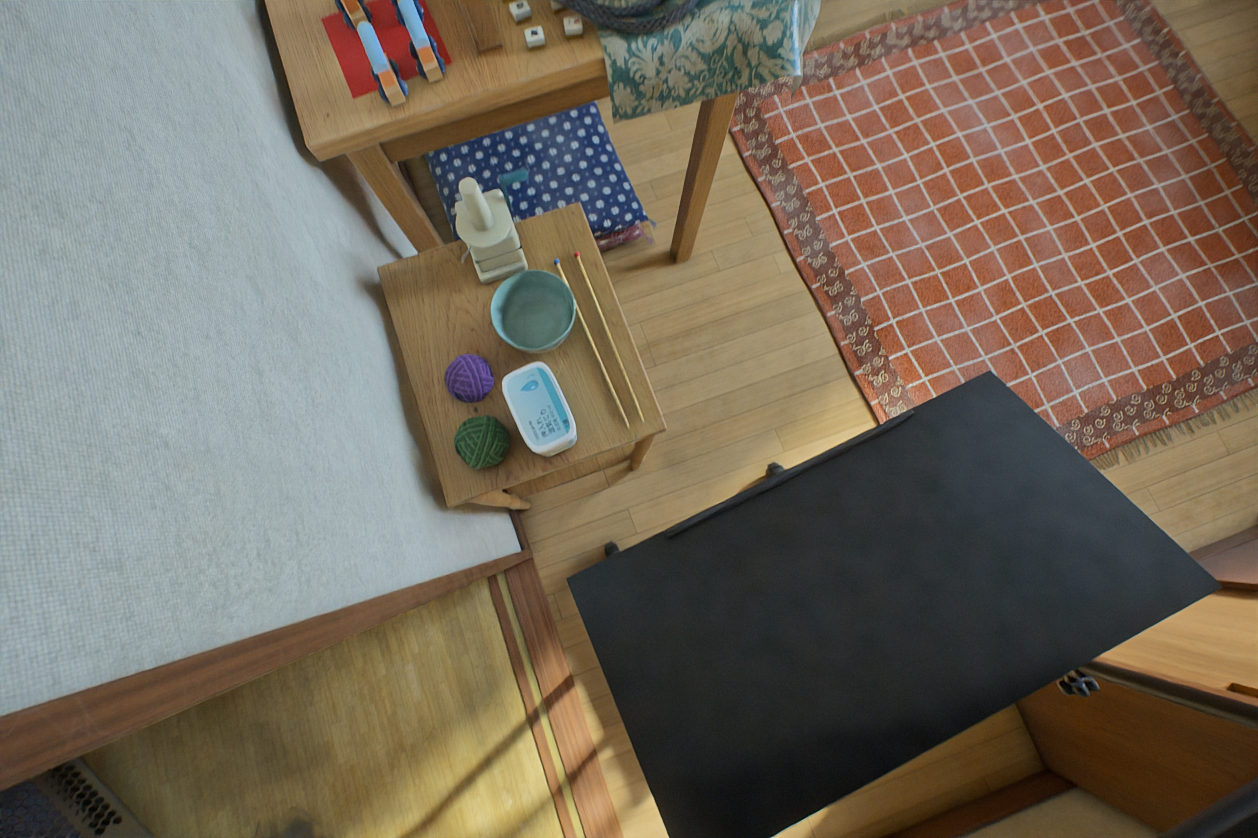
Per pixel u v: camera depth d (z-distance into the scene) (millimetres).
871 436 570
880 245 1472
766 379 1405
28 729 184
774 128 1543
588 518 1336
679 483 1353
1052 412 1382
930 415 580
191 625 278
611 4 716
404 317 790
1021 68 1582
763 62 749
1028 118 1550
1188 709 831
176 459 308
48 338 255
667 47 715
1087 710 1037
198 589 291
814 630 494
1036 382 1397
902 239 1476
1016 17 1617
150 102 406
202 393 349
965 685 455
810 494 557
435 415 762
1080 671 607
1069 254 1467
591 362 777
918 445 566
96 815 1145
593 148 1371
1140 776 967
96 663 225
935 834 1153
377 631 1284
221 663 274
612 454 1181
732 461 1363
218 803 1213
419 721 1246
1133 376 1400
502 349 781
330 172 804
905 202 1498
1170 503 1343
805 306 1445
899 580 504
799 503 555
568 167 1355
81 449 252
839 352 1420
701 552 545
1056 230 1481
